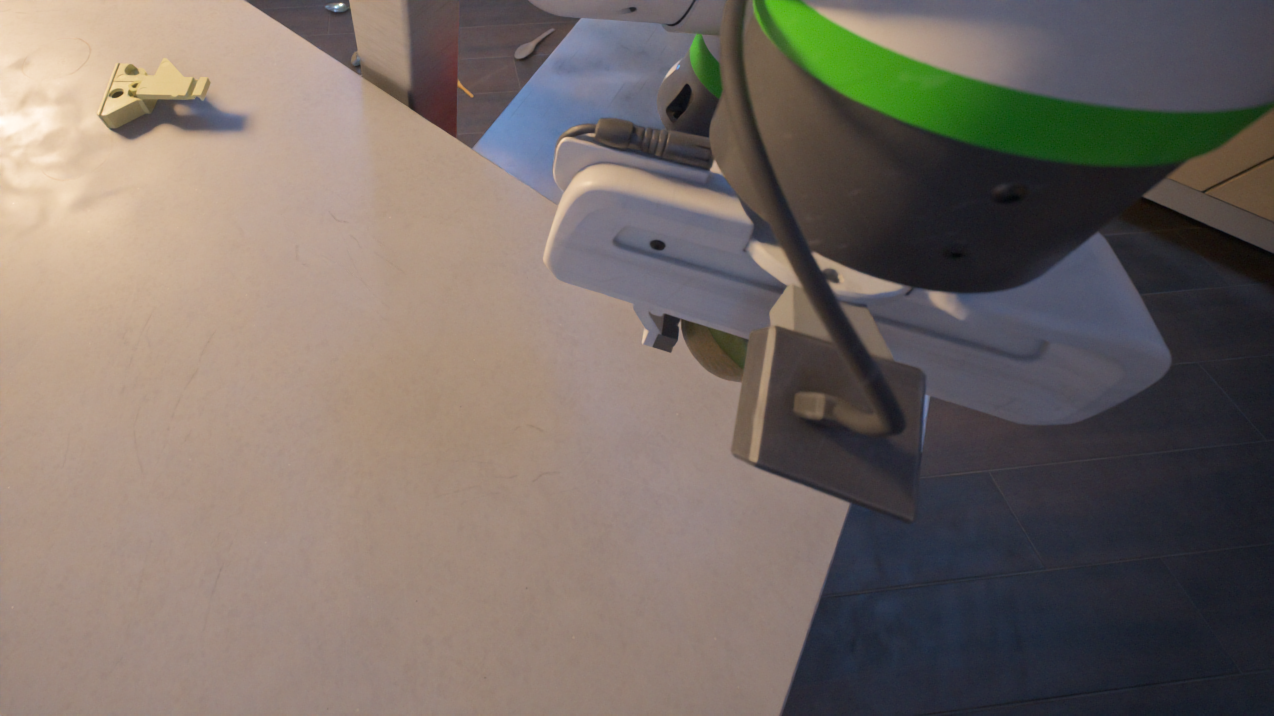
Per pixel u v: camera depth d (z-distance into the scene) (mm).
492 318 384
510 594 292
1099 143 107
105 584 294
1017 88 106
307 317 383
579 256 243
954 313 176
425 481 324
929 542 961
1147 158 109
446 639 281
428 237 422
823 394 147
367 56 515
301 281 399
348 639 281
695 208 202
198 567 298
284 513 314
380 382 357
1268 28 88
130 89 480
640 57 600
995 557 949
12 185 449
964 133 116
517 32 1776
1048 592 920
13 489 320
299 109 501
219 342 372
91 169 459
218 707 266
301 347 371
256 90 515
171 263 407
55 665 274
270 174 457
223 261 409
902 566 940
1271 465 1037
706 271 221
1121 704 839
